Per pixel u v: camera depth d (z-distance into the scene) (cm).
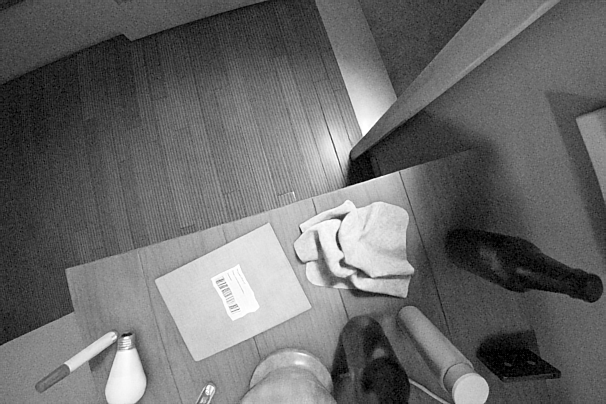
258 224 38.2
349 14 123.9
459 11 125.1
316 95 119.0
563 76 25.4
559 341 34.4
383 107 117.8
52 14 96.9
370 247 37.5
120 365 31.9
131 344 34.1
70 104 118.9
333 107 118.3
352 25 123.1
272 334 36.2
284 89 119.4
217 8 120.1
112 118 117.9
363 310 36.6
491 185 38.9
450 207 38.5
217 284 36.5
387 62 121.1
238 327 35.8
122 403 29.8
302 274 37.3
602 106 22.2
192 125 117.3
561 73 25.5
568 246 30.2
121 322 36.3
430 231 38.1
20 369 52.0
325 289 37.0
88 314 36.4
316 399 25.1
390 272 34.9
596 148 21.6
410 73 120.4
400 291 36.2
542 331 37.7
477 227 38.1
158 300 36.8
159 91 119.5
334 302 36.8
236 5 121.9
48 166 114.9
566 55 24.3
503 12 22.0
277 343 36.0
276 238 37.5
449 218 38.3
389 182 39.0
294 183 113.9
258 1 123.5
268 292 36.4
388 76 120.2
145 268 37.4
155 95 119.2
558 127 27.8
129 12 105.1
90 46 123.0
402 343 36.0
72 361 27.5
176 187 113.7
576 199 27.7
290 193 113.4
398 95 119.0
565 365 33.8
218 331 35.7
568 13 22.6
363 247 36.1
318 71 120.5
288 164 115.0
